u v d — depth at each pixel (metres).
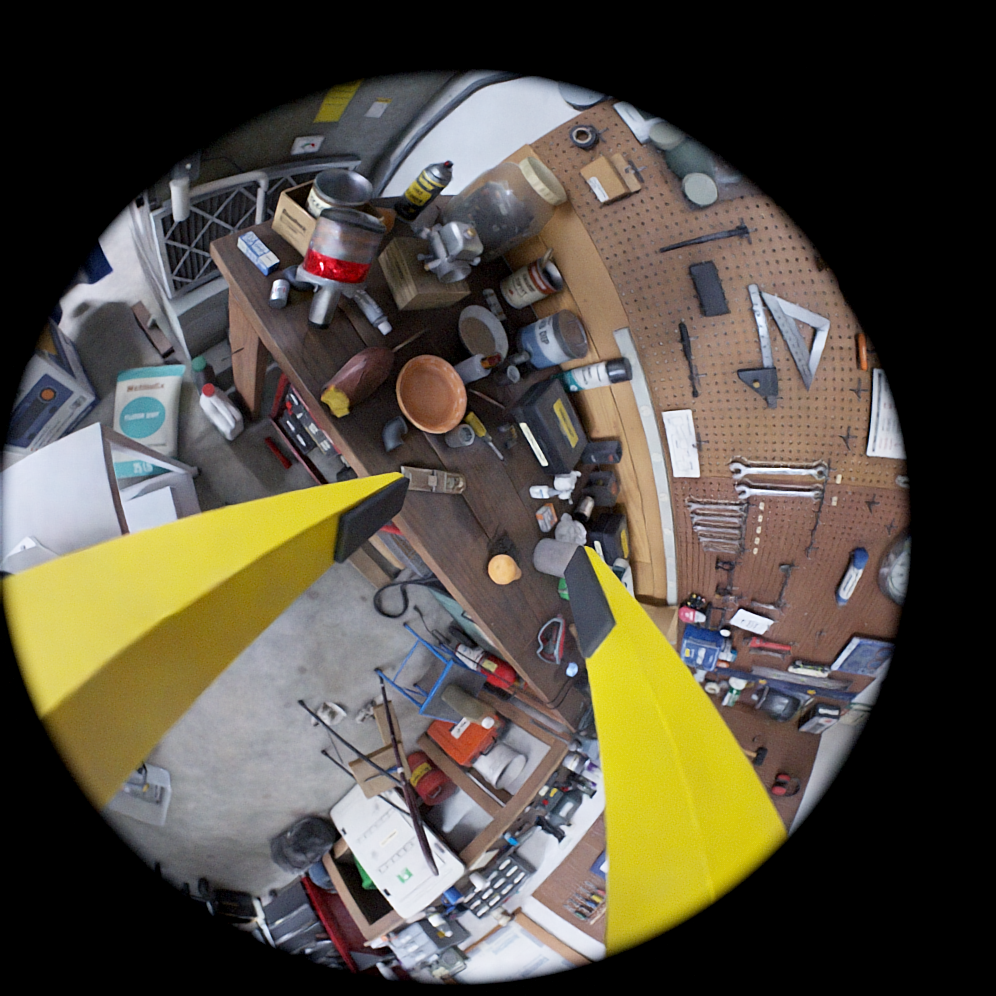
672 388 0.642
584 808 1.310
